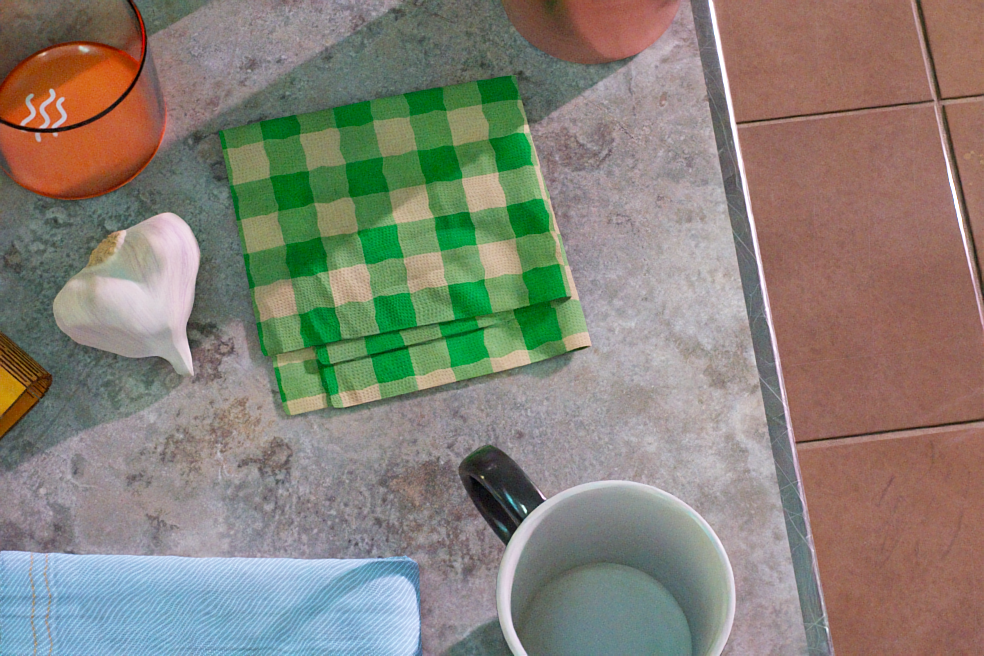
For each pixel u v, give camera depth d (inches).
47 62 43.65
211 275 42.19
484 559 40.29
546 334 41.67
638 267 42.26
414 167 42.78
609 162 43.02
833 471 78.23
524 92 43.53
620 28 42.49
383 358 41.53
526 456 40.97
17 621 39.19
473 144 42.91
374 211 42.47
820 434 78.70
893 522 77.60
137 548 40.35
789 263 80.96
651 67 43.72
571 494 36.93
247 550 40.34
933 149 82.53
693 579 38.30
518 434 41.11
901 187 82.00
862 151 82.50
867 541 77.36
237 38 43.93
